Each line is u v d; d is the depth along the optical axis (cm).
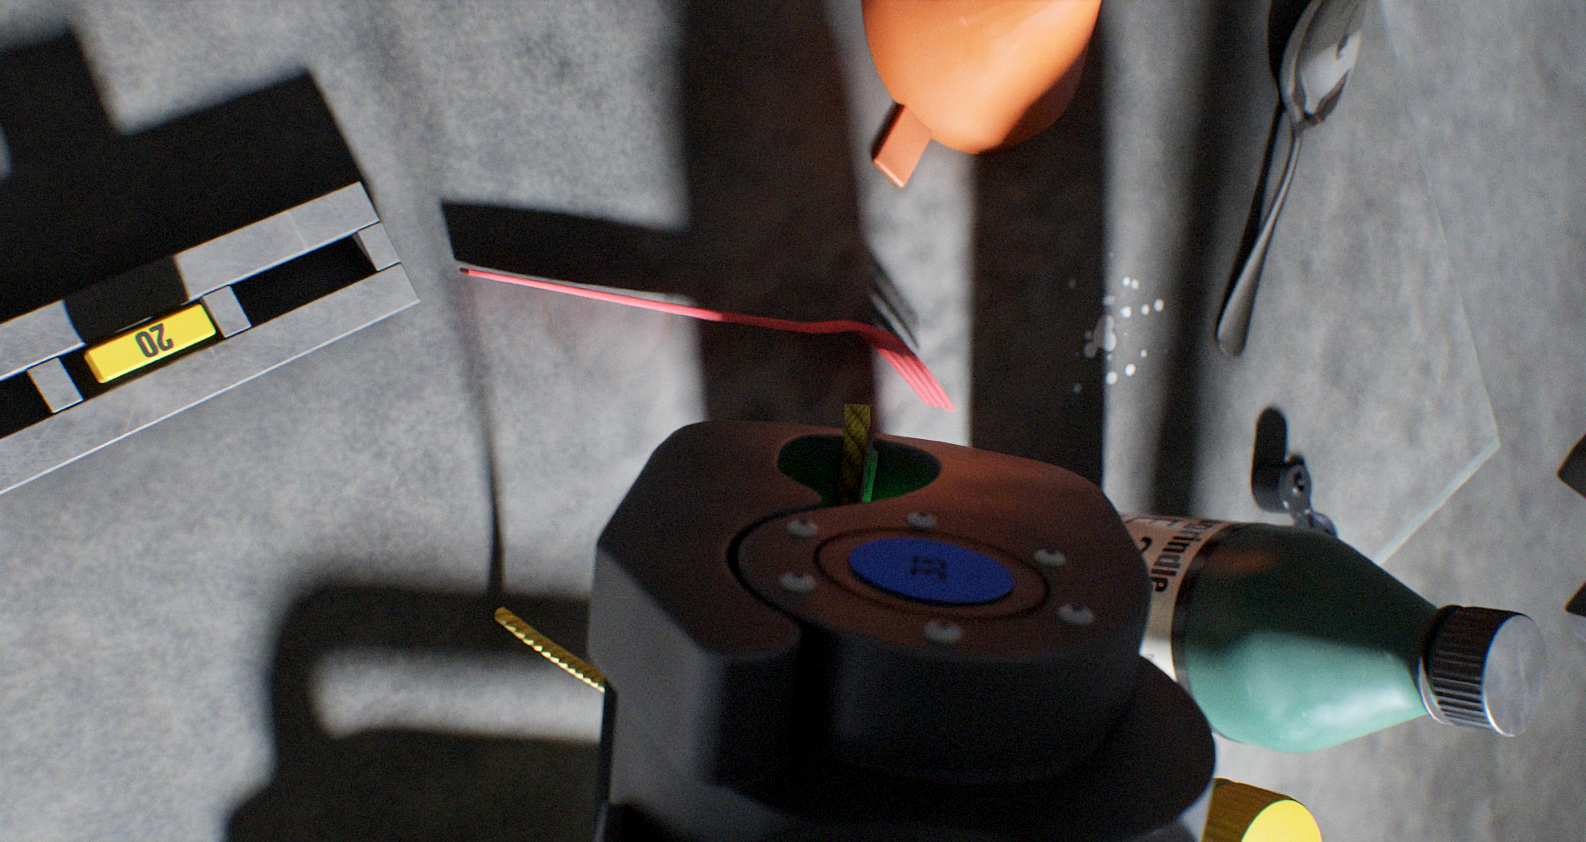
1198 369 60.4
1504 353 228.4
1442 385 72.3
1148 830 11.1
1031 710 11.6
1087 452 56.2
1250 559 42.0
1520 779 231.8
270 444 37.2
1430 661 37.8
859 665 11.4
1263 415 63.2
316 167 37.9
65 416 32.4
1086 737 12.2
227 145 36.6
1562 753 240.4
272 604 37.3
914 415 50.8
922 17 47.8
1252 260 61.7
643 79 44.0
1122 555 14.5
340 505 38.4
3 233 33.5
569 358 42.5
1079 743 12.1
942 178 51.5
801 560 13.1
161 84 35.6
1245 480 62.4
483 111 40.8
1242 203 62.2
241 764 36.8
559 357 42.3
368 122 38.8
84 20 34.6
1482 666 36.2
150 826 35.5
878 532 14.3
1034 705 11.6
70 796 34.4
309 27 37.8
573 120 42.6
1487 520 225.2
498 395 41.1
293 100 37.6
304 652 37.8
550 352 42.1
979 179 52.7
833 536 13.9
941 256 51.5
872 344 49.1
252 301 36.6
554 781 42.2
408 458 39.5
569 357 42.5
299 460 37.7
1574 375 242.7
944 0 47.5
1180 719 13.4
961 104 49.3
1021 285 54.0
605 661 12.8
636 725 12.1
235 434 36.7
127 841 35.2
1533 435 234.2
